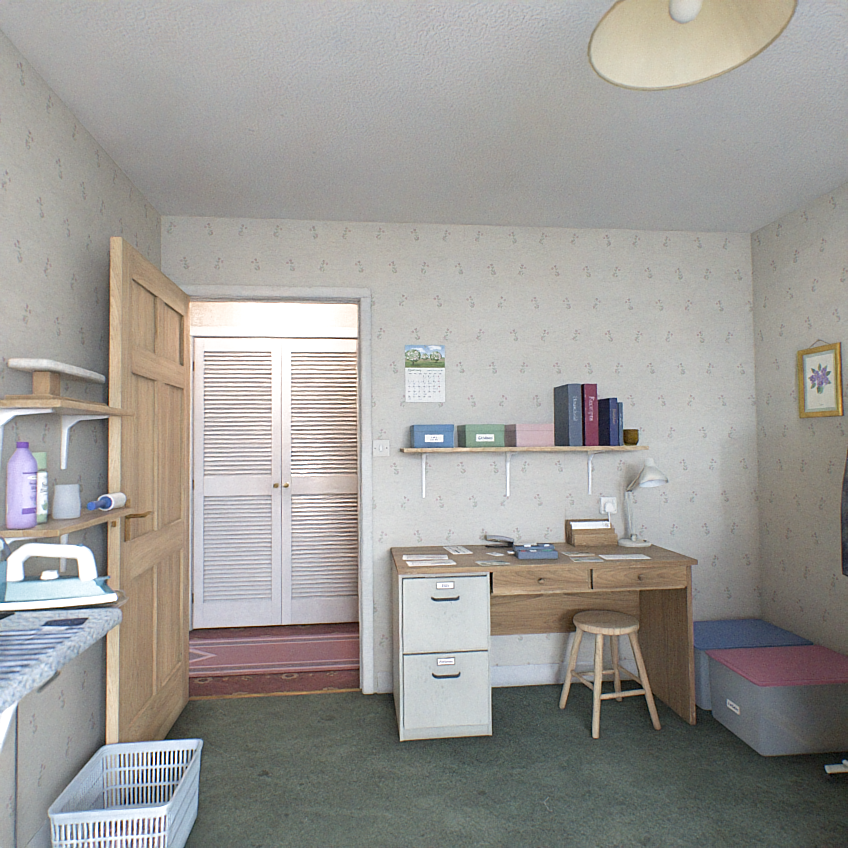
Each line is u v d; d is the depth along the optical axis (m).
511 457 3.212
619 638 3.240
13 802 1.720
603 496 3.259
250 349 4.264
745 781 2.253
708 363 3.352
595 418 3.018
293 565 4.247
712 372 3.353
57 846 1.689
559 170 2.592
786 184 2.758
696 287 3.361
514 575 2.638
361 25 1.680
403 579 2.596
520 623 3.114
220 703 2.976
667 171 2.612
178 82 1.936
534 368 3.243
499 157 2.468
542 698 2.997
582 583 2.670
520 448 2.963
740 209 3.052
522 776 2.301
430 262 3.203
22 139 1.787
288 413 4.276
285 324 4.294
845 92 2.029
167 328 2.730
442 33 1.716
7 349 1.704
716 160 2.514
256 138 2.296
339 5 1.602
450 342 3.199
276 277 3.113
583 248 3.298
